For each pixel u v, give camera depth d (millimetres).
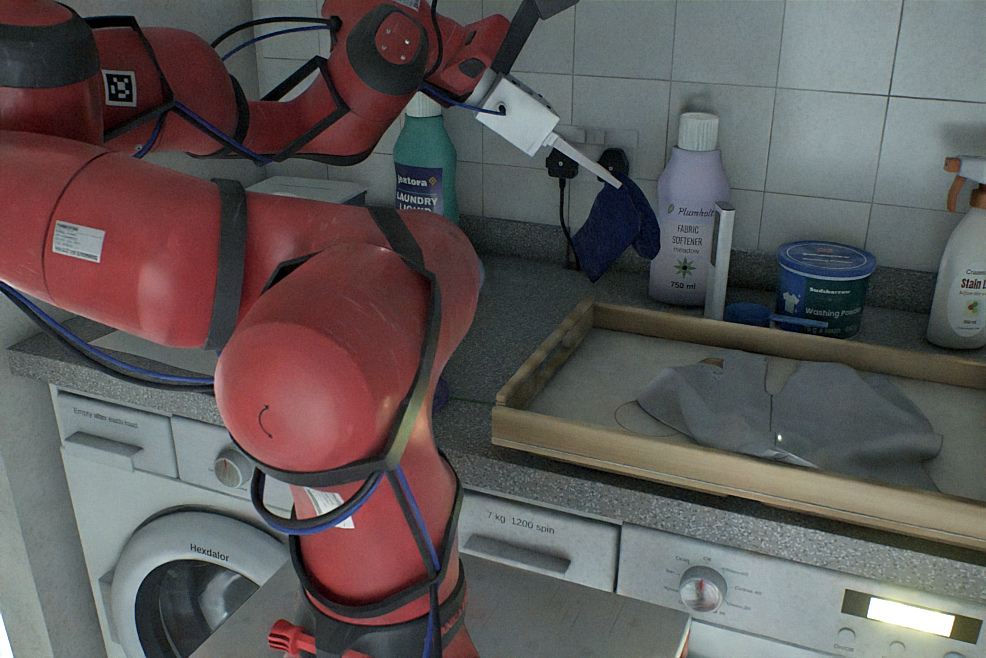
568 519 984
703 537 872
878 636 887
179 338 576
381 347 481
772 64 1267
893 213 1276
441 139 1387
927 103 1208
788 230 1343
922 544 803
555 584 859
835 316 1184
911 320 1277
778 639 936
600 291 1379
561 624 808
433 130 1384
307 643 605
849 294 1173
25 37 604
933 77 1193
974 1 1142
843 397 983
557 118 1049
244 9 1549
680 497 873
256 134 946
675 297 1315
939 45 1177
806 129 1281
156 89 768
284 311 473
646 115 1363
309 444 468
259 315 478
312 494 549
